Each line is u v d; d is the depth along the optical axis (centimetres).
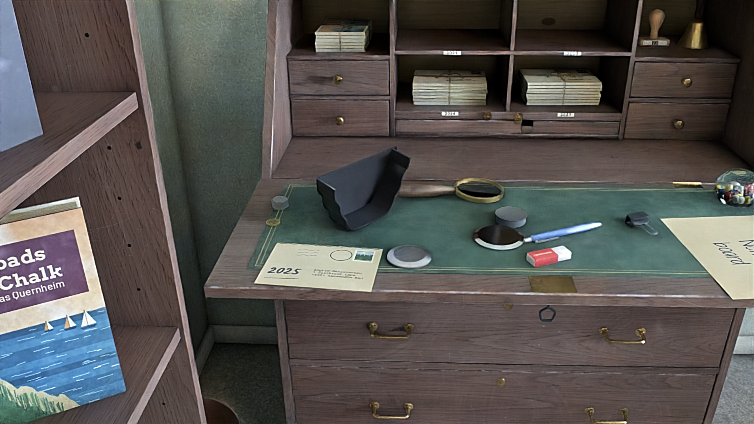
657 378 137.7
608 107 138.4
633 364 136.4
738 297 85.2
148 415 93.0
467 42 137.8
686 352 134.3
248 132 167.9
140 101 71.9
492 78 155.4
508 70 133.1
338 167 125.9
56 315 67.1
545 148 133.4
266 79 123.7
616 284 88.8
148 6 148.0
